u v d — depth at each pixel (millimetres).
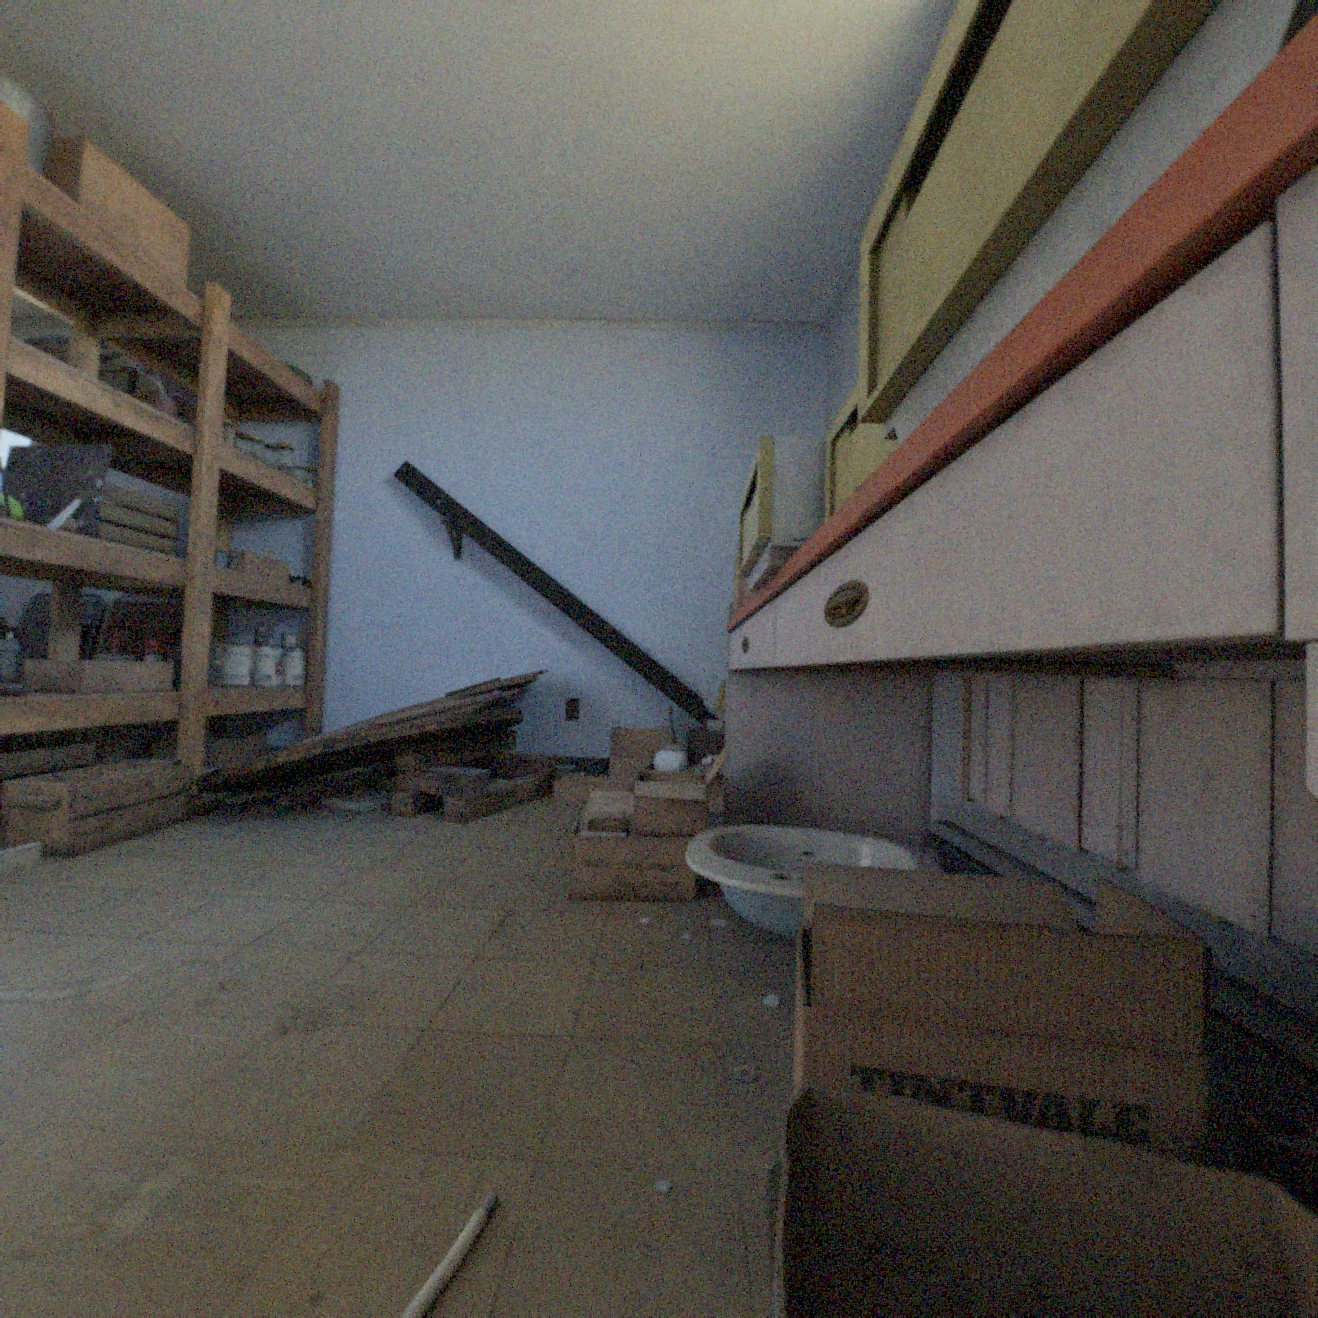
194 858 1607
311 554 3154
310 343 3190
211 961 1062
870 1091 496
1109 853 947
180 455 2292
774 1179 381
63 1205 569
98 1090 728
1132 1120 456
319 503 3050
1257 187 137
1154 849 857
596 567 3114
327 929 1212
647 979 1060
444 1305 497
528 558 3033
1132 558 184
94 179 1853
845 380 2722
